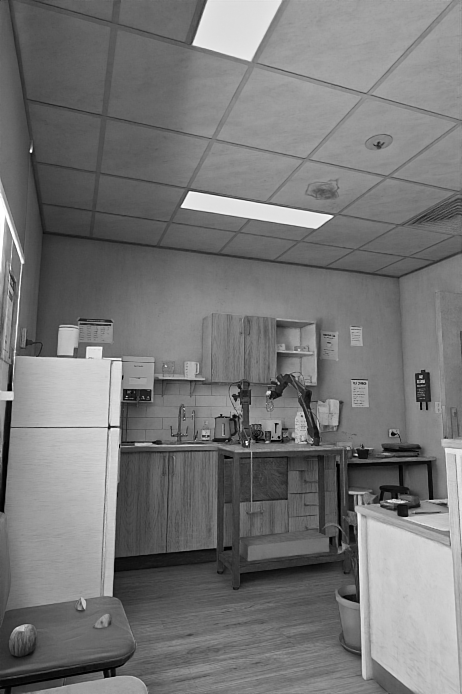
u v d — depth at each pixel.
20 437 2.293
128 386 3.791
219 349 3.952
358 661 2.120
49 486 2.308
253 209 3.405
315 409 4.540
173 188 3.107
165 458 3.375
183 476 3.438
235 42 1.861
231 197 3.223
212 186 3.076
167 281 4.202
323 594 2.892
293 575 3.221
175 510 3.386
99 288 3.987
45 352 3.771
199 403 4.151
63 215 3.558
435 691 1.645
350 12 1.726
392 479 4.732
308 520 3.731
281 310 4.558
